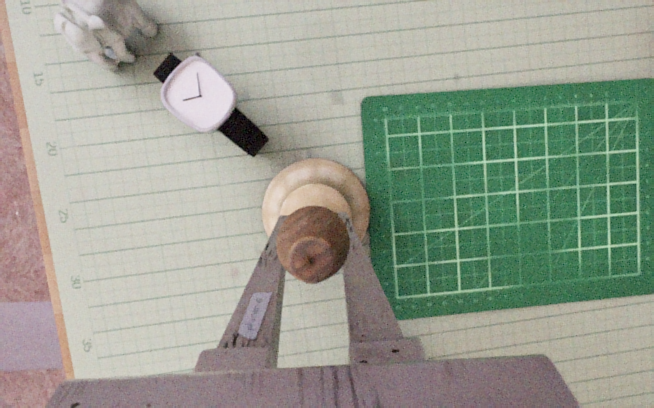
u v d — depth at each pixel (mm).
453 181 243
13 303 960
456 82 241
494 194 246
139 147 231
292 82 234
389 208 242
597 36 245
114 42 201
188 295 240
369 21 234
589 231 253
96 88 226
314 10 232
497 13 240
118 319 238
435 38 238
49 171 228
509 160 245
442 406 73
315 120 237
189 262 238
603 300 260
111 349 239
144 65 227
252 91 233
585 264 254
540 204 249
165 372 242
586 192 250
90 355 238
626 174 251
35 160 227
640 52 248
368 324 114
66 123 227
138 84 228
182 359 242
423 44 238
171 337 241
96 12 183
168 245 236
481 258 249
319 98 236
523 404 73
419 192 242
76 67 225
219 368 101
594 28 245
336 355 249
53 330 972
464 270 248
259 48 231
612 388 265
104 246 234
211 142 233
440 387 77
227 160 235
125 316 238
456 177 243
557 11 242
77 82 225
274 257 147
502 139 244
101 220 232
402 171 241
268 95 234
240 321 118
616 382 265
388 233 243
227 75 231
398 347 104
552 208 249
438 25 238
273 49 232
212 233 238
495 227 248
